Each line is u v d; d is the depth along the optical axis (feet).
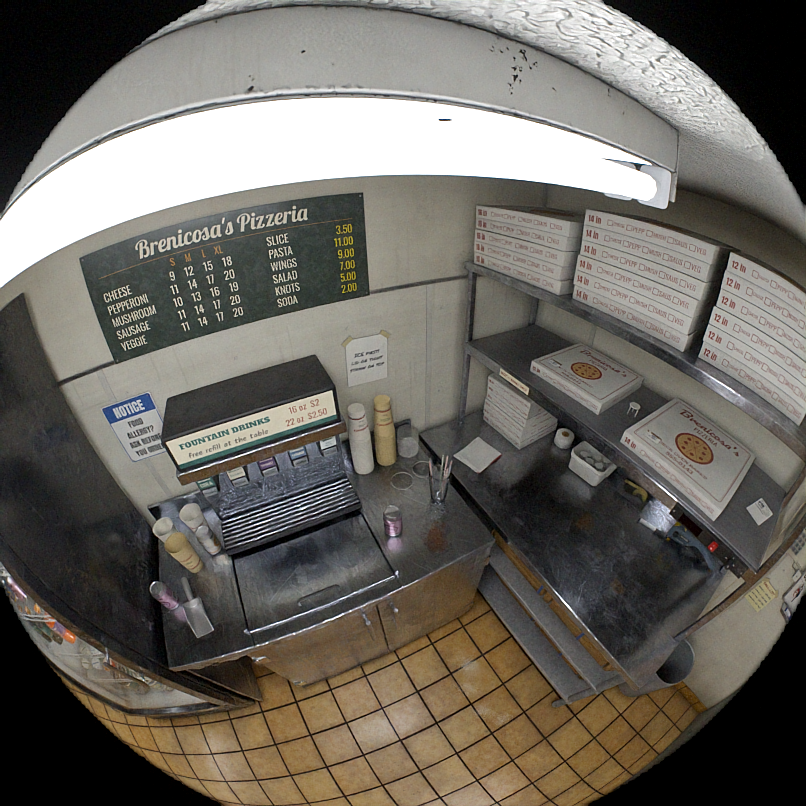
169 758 2.567
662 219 2.930
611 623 2.823
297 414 3.186
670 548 3.420
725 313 1.804
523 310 5.256
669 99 0.411
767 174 0.479
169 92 0.237
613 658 2.503
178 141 0.387
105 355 2.743
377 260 3.735
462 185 3.669
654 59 0.248
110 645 1.786
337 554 3.717
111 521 2.831
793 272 1.677
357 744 3.727
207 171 0.334
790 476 2.112
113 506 2.995
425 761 3.469
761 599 2.308
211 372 3.462
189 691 2.674
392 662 4.956
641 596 2.999
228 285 3.082
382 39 0.305
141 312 2.749
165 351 3.082
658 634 2.577
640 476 2.709
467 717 4.083
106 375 2.833
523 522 4.031
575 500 4.240
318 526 4.074
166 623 2.827
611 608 2.963
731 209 2.119
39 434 1.934
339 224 3.293
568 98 0.462
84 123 0.187
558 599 3.199
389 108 0.425
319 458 4.125
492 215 3.506
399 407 5.078
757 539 1.831
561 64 0.412
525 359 4.321
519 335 4.912
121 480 3.451
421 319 4.444
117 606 2.234
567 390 3.641
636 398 3.568
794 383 1.366
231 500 3.800
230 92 0.277
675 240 1.934
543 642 4.445
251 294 3.248
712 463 2.451
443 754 3.560
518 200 4.122
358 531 3.981
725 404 2.873
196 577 3.369
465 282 4.454
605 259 2.576
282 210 2.950
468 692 4.450
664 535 3.543
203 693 2.854
